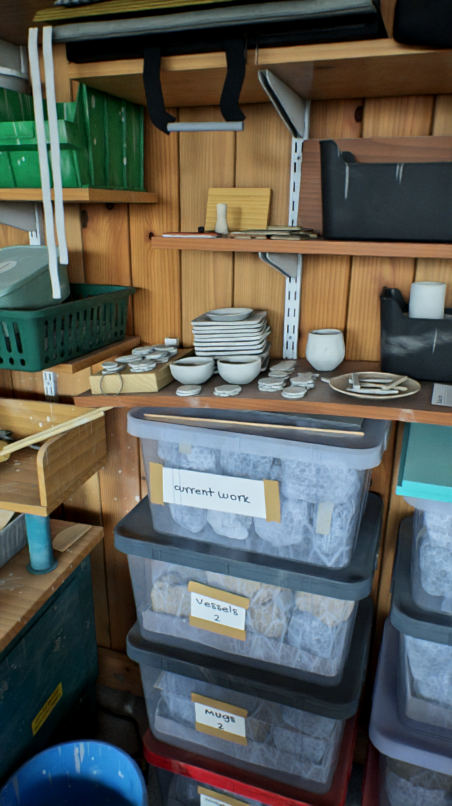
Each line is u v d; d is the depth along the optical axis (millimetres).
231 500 913
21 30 1004
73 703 1290
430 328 890
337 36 676
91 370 1299
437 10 616
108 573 1470
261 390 911
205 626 1009
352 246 788
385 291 995
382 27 674
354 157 947
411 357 917
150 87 755
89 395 980
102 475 1378
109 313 1093
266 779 1086
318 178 970
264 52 724
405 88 861
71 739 1421
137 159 1069
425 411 790
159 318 1199
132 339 1179
